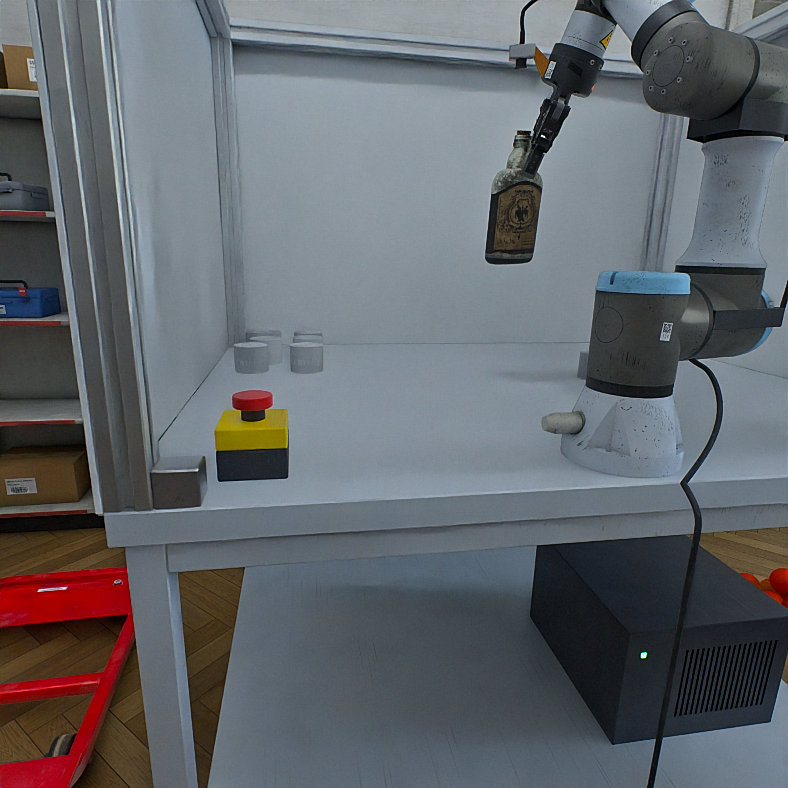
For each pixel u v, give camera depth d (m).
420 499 0.498
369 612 1.237
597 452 0.561
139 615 0.492
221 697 1.276
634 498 0.538
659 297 0.521
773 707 0.952
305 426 0.695
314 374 0.999
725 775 0.860
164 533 0.465
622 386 0.551
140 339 0.444
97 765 1.101
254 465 0.521
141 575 0.482
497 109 1.268
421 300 1.355
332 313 1.326
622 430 0.552
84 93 0.381
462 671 1.066
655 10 0.518
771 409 0.822
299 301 1.305
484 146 1.284
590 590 0.966
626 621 0.880
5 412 1.954
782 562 1.904
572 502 0.527
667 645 0.872
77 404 2.074
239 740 0.905
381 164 1.256
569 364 1.146
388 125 1.237
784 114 0.535
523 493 0.515
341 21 2.010
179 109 0.791
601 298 0.558
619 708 0.890
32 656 1.393
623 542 1.128
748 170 0.551
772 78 0.515
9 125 1.899
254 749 0.889
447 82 1.234
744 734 0.936
